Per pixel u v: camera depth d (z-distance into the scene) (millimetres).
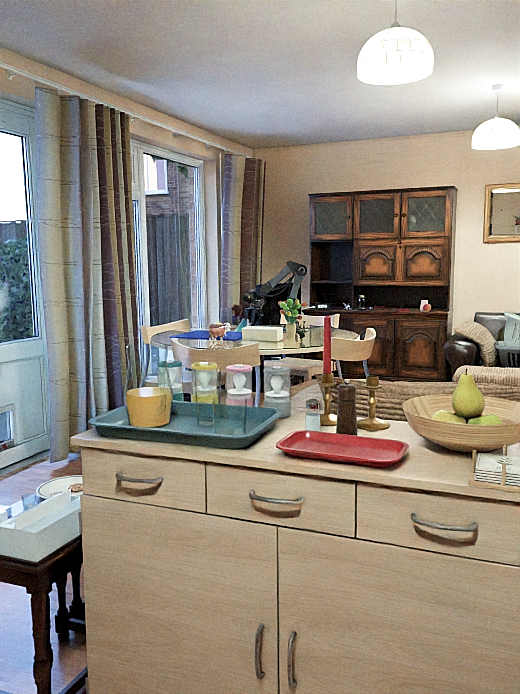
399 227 5528
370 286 6018
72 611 2023
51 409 3624
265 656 1355
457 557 1167
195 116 4865
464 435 1240
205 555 1382
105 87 4044
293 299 3727
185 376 3982
